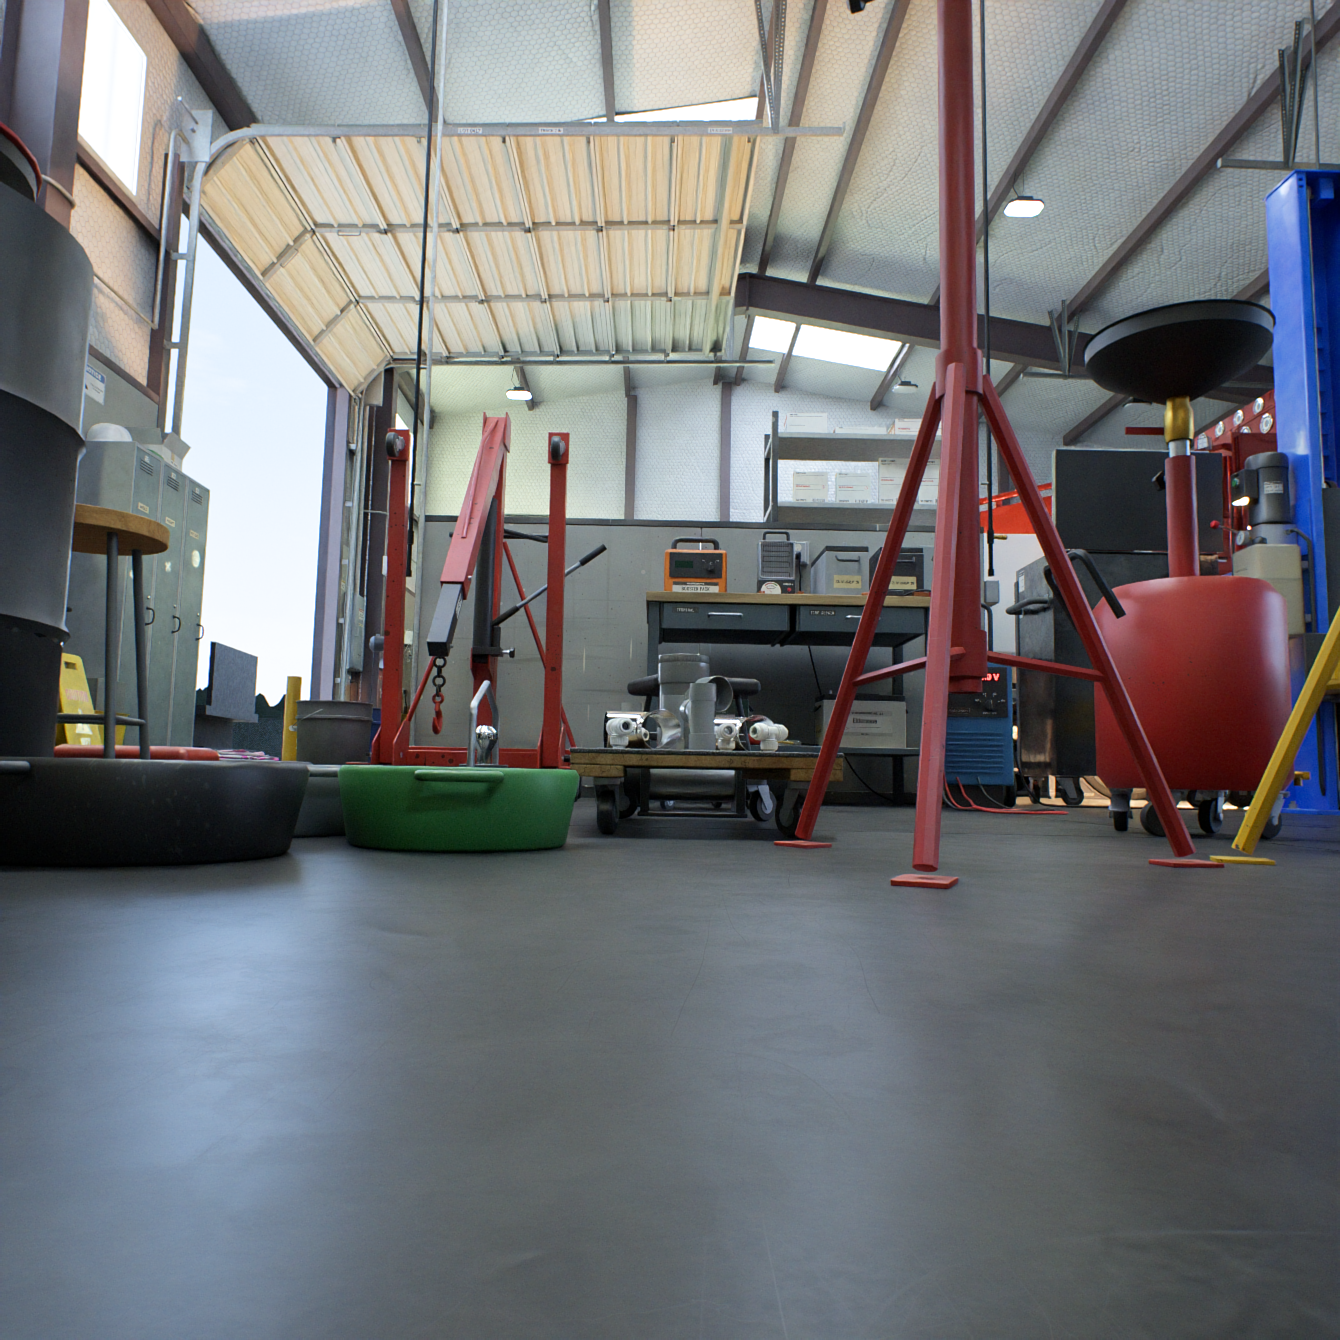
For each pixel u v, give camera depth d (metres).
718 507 14.233
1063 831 2.164
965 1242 0.225
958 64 1.366
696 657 2.216
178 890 0.828
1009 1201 0.248
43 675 1.381
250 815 1.088
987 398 1.332
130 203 6.071
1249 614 2.002
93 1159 0.262
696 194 7.653
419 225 7.988
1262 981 0.536
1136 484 4.611
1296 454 4.326
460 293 9.106
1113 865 1.283
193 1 6.665
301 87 7.565
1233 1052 0.391
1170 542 2.205
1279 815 2.032
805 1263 0.214
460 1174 0.257
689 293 9.204
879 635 3.865
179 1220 0.228
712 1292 0.201
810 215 10.127
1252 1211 0.245
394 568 3.685
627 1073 0.347
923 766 1.048
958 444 1.245
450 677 4.378
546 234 8.185
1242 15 6.836
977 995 0.486
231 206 7.178
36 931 0.613
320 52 7.247
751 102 8.465
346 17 6.972
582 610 4.413
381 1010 0.431
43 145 4.897
